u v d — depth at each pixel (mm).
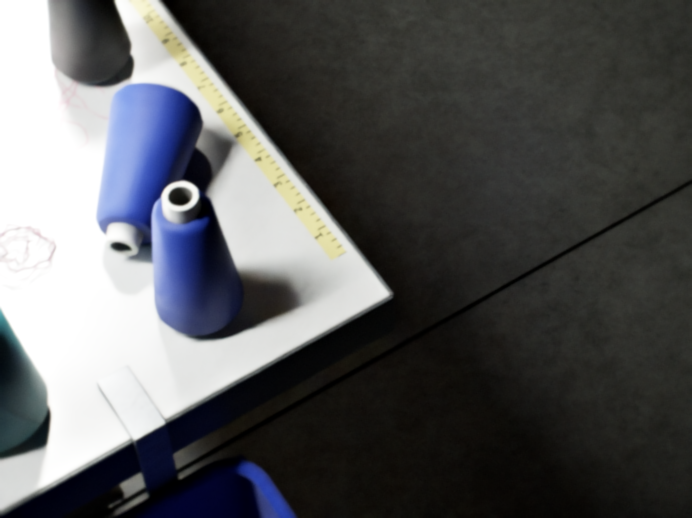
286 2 2317
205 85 1231
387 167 2154
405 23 2289
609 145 2162
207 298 1079
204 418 1100
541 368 1983
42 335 1117
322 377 1986
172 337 1113
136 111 1144
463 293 2045
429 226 2101
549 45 2259
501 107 2203
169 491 1125
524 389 1968
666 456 1914
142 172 1128
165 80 1235
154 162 1133
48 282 1140
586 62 2240
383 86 2229
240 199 1173
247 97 2226
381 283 1131
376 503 1893
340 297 1126
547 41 2263
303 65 2254
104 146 1203
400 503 1892
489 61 2247
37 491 1055
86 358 1106
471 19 2289
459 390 1970
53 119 1217
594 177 2135
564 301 2034
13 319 1125
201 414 1094
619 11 2288
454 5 2304
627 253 2069
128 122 1143
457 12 2297
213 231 1049
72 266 1147
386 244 2088
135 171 1128
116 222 1125
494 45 2262
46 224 1167
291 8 2311
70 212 1172
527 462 1915
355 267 1139
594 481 1900
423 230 2098
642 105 2197
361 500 1896
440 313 2030
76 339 1114
